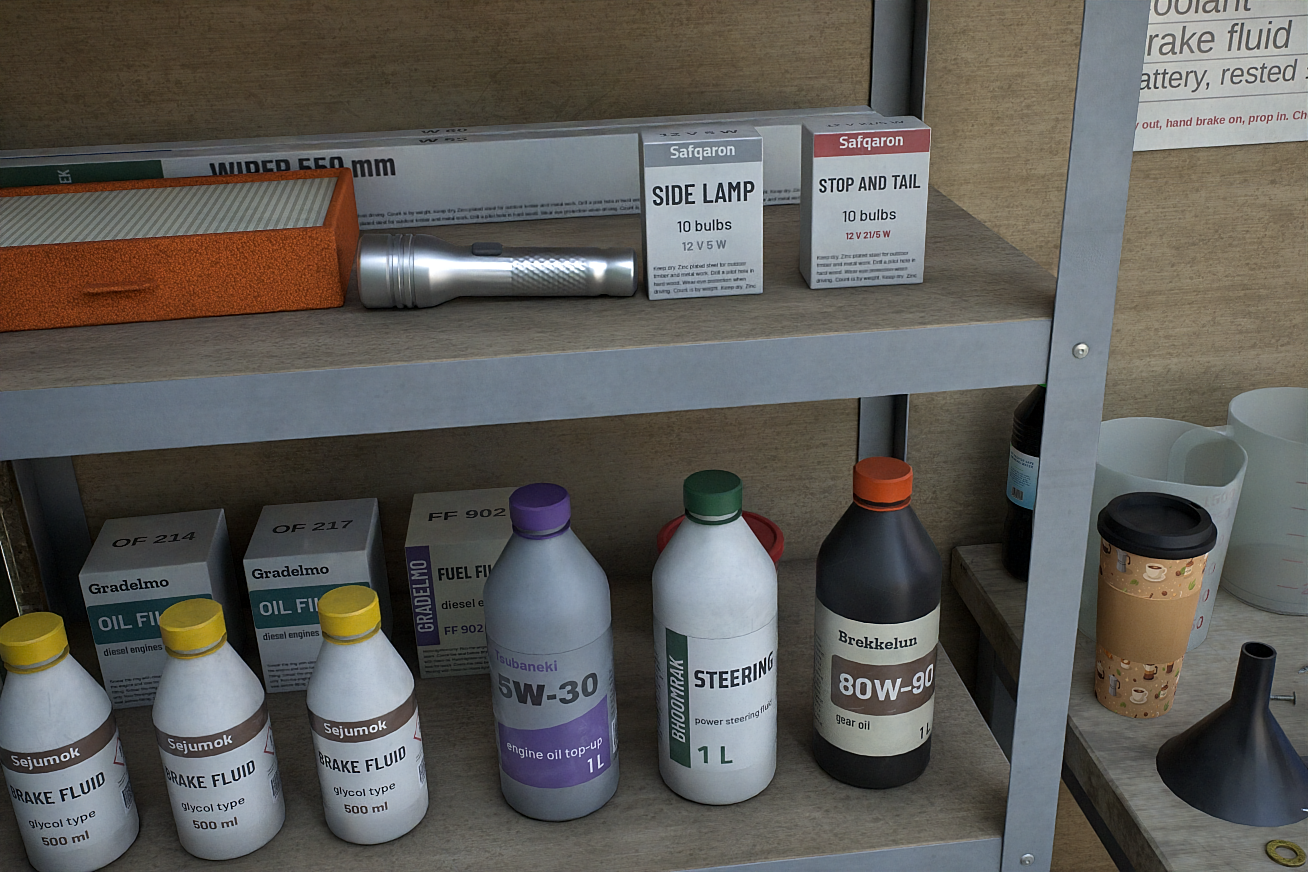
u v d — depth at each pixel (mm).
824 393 743
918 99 1059
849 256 794
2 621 1187
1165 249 1164
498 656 873
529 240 926
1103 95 690
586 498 1199
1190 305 1188
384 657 868
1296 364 1225
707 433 1186
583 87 1051
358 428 720
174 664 850
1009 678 1216
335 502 1108
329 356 721
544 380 721
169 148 963
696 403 737
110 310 778
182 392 701
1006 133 1105
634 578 1223
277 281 786
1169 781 934
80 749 852
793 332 732
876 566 869
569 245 911
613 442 1179
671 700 903
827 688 922
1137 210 1146
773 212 975
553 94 1051
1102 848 1440
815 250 791
